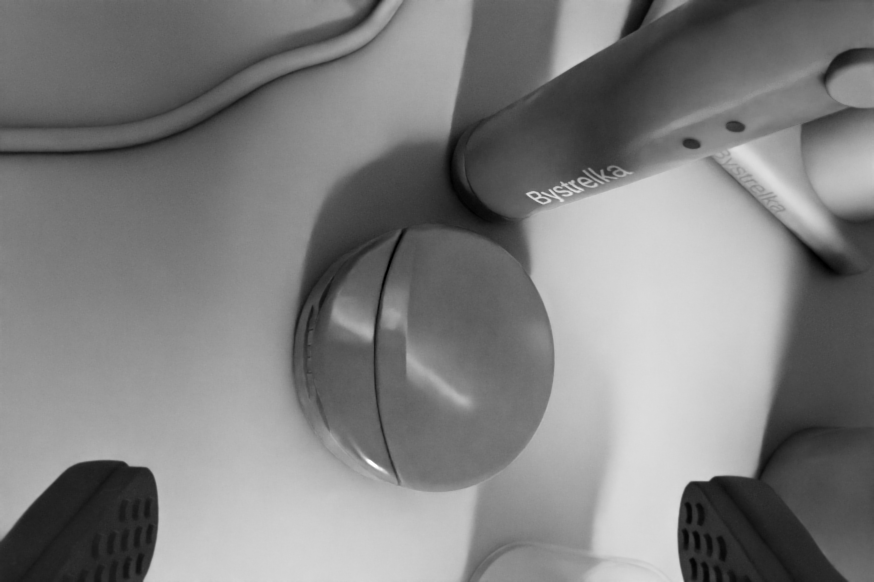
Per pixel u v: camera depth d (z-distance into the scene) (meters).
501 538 0.204
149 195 0.174
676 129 0.142
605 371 0.226
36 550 0.088
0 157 0.161
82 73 0.170
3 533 0.154
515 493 0.207
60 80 0.168
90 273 0.166
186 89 0.180
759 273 0.260
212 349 0.176
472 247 0.186
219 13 0.186
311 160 0.192
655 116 0.143
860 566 0.209
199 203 0.179
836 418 0.268
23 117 0.164
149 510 0.111
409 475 0.173
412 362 0.174
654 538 0.227
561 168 0.170
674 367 0.238
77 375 0.163
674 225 0.245
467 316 0.182
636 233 0.237
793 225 0.261
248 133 0.186
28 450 0.157
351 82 0.200
